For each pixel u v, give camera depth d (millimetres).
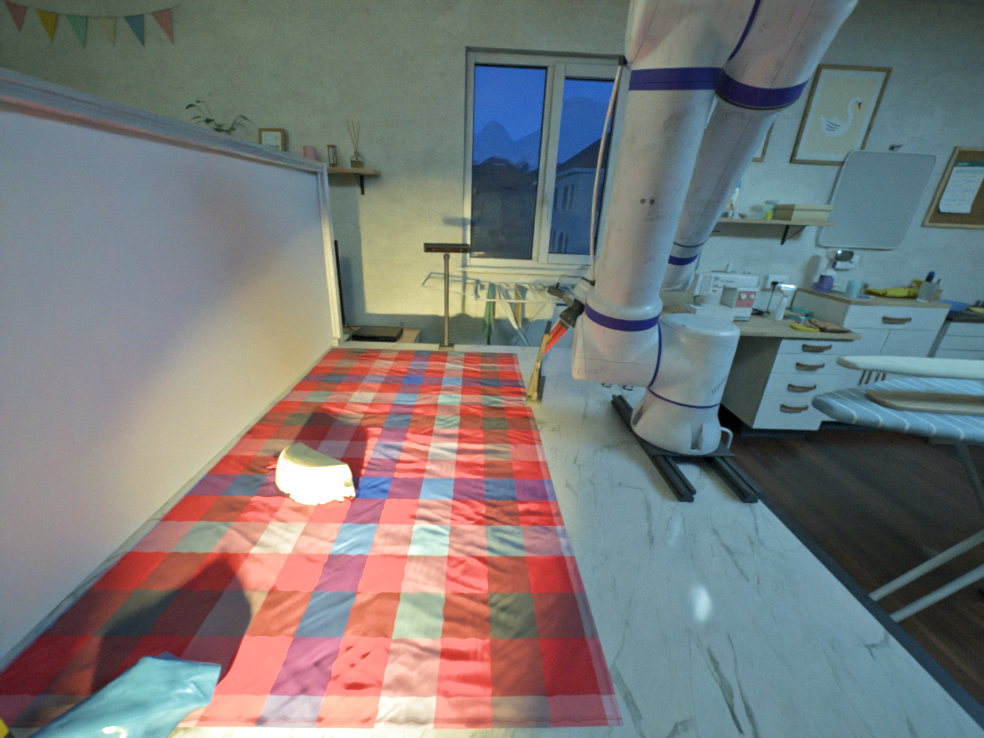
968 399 951
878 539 1687
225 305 852
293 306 1175
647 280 726
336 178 2307
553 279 2541
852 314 2219
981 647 1269
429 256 2478
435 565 600
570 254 2539
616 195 681
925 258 2519
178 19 2023
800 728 425
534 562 612
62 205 511
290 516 681
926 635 1299
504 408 1081
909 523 1785
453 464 837
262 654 473
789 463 2191
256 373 983
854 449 2353
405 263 2492
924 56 2120
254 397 977
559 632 512
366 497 733
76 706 371
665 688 456
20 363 468
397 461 839
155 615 512
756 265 2523
